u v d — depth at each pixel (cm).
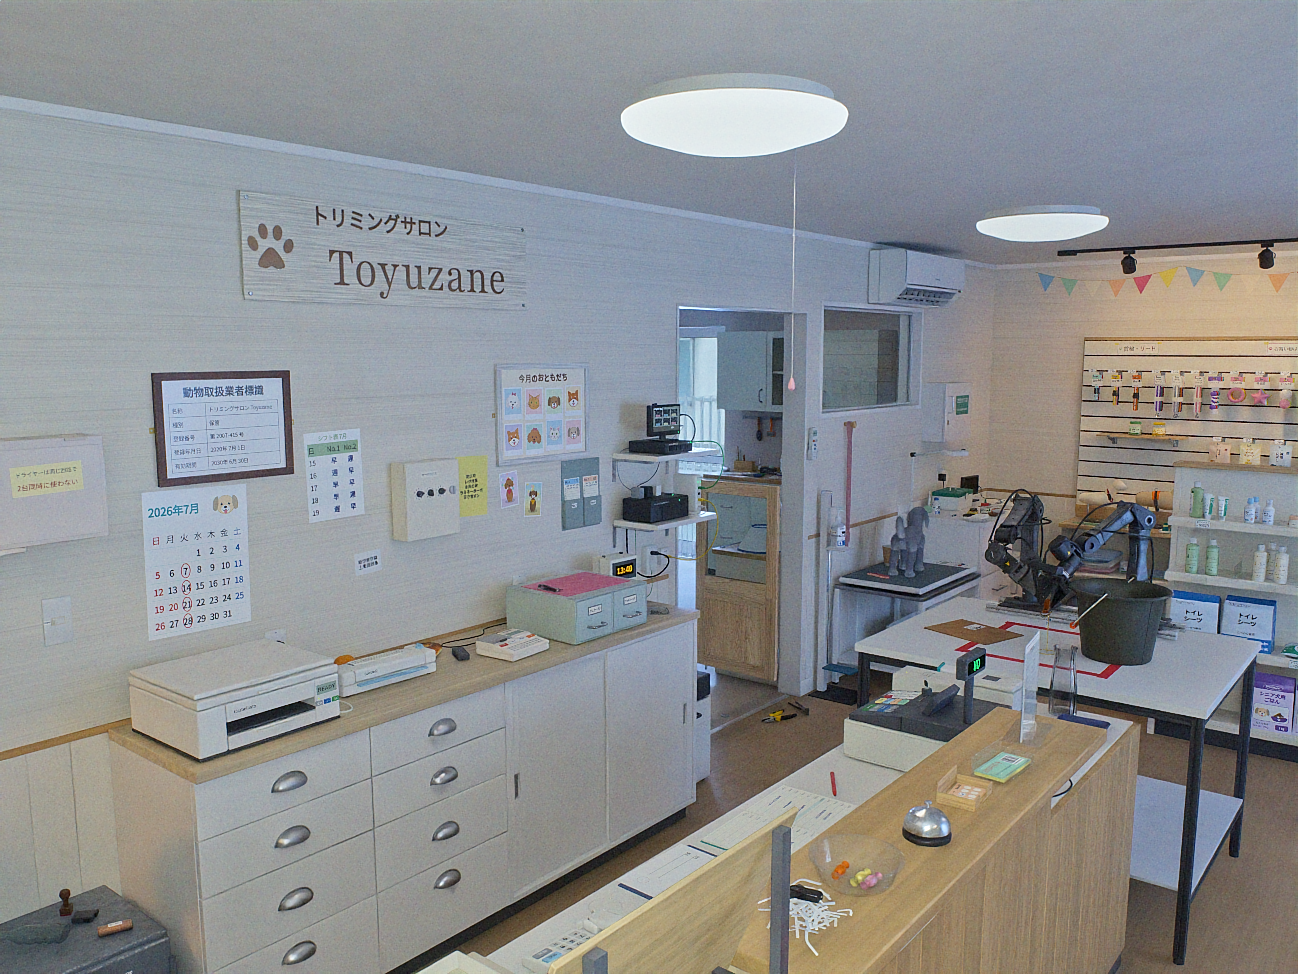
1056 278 695.3
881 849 173.2
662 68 220.2
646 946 111.7
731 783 443.3
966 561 605.5
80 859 267.8
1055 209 423.5
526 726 332.5
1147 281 659.2
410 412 339.5
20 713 253.7
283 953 265.9
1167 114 260.6
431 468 338.4
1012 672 332.5
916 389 639.3
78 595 262.4
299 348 305.8
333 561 321.2
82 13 181.5
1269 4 176.8
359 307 320.8
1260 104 249.0
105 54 206.9
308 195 303.8
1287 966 307.3
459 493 358.6
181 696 249.8
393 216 326.1
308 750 267.1
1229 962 309.9
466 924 315.9
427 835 300.8
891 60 213.8
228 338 288.3
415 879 298.6
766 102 222.8
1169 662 342.3
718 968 135.1
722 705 541.4
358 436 324.4
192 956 253.5
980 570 600.9
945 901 160.4
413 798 295.6
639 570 439.7
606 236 406.3
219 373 285.4
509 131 283.3
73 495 248.6
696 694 401.3
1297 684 476.6
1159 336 659.1
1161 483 665.4
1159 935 325.0
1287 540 473.3
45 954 238.6
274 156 294.3
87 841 268.7
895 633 379.2
